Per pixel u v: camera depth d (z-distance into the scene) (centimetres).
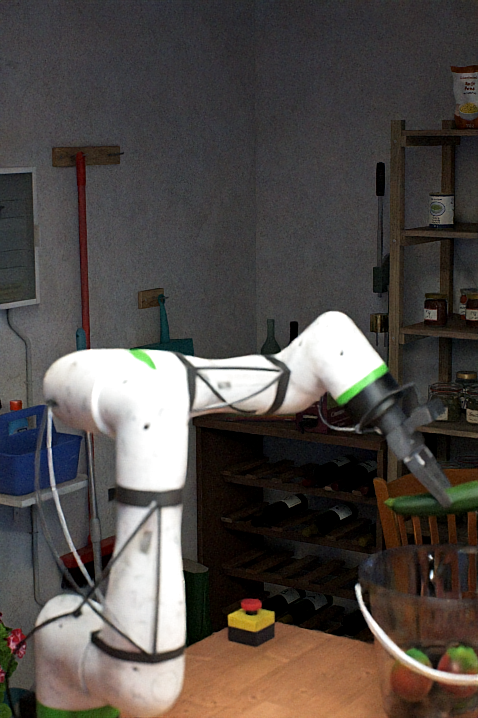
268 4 480.0
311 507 499.8
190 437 472.2
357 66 464.5
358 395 231.0
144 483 200.3
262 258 496.2
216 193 473.0
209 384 226.6
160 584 202.3
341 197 475.0
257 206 494.2
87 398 206.4
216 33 465.0
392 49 456.6
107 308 428.4
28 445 380.7
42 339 404.2
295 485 469.8
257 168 492.0
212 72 465.0
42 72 394.3
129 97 428.7
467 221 450.7
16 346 395.0
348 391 231.5
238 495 495.4
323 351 232.0
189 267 463.3
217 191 473.4
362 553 490.7
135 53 429.3
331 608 492.2
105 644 205.3
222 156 474.2
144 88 434.6
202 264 469.6
